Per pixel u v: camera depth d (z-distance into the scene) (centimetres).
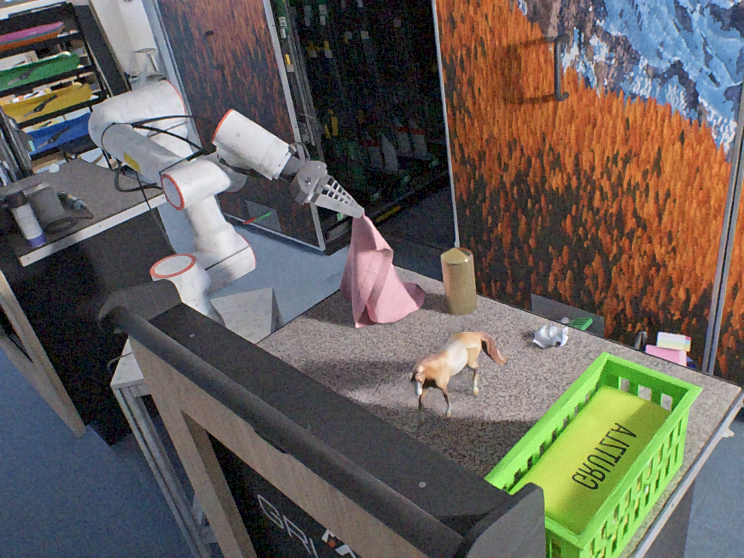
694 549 174.0
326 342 134.7
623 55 175.8
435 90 427.8
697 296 194.5
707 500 186.2
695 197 180.3
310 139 329.4
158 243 239.0
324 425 83.1
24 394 288.6
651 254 199.0
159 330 100.5
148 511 217.4
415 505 63.9
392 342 130.9
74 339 226.1
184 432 122.4
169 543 204.5
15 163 295.6
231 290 339.7
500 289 255.5
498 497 69.1
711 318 194.4
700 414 101.3
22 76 469.2
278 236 387.5
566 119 197.9
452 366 105.5
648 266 201.8
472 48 210.3
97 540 210.3
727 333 193.2
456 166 240.8
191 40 333.8
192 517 186.2
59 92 520.8
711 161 172.4
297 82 315.3
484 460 100.5
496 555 60.2
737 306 186.8
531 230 229.3
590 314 228.0
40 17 465.8
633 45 172.6
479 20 203.4
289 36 304.8
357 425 82.1
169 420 126.8
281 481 92.9
